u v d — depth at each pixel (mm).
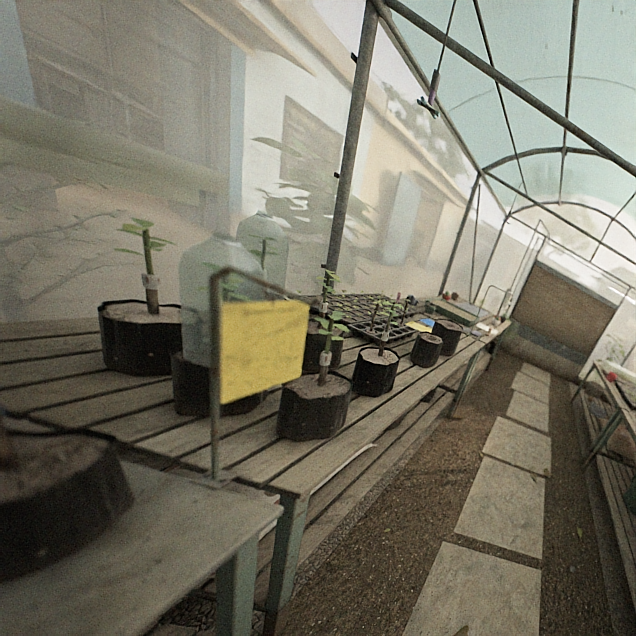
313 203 960
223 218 738
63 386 423
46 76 440
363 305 1194
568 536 1447
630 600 1284
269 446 507
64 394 415
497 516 1340
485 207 2526
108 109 505
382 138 1106
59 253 527
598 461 1950
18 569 258
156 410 457
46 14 419
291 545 537
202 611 672
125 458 756
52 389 413
